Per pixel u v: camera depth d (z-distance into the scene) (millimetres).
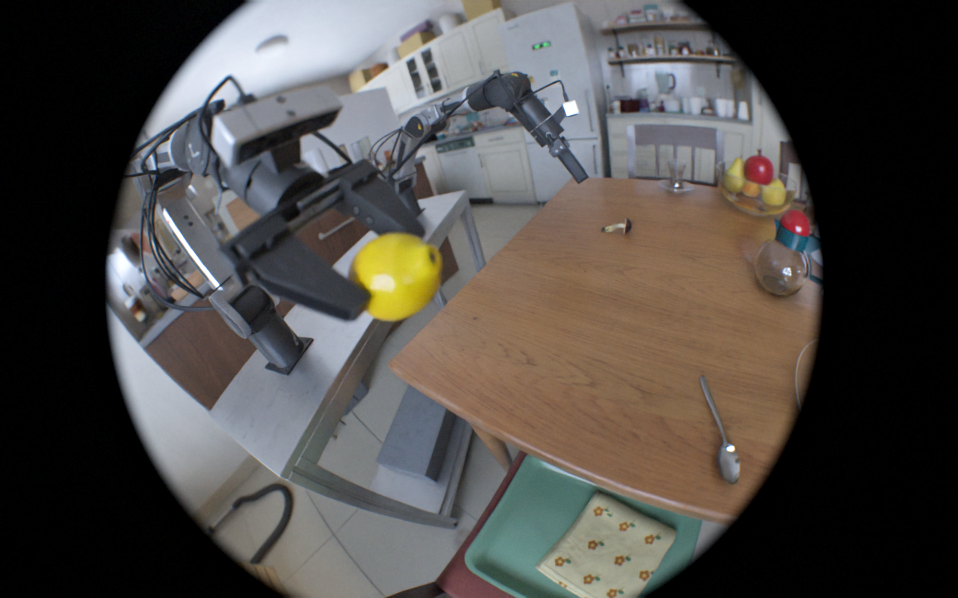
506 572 273
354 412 1175
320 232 1146
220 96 1833
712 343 234
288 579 480
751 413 151
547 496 372
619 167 1850
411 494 676
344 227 1242
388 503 398
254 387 366
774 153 891
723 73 1065
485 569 279
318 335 447
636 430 202
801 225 161
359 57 2971
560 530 313
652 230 464
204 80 1326
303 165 157
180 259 1127
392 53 2556
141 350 530
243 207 889
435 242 707
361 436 1051
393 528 685
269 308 359
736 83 926
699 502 121
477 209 3052
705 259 348
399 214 197
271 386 359
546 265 469
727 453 137
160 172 187
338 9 1489
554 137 404
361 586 494
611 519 293
